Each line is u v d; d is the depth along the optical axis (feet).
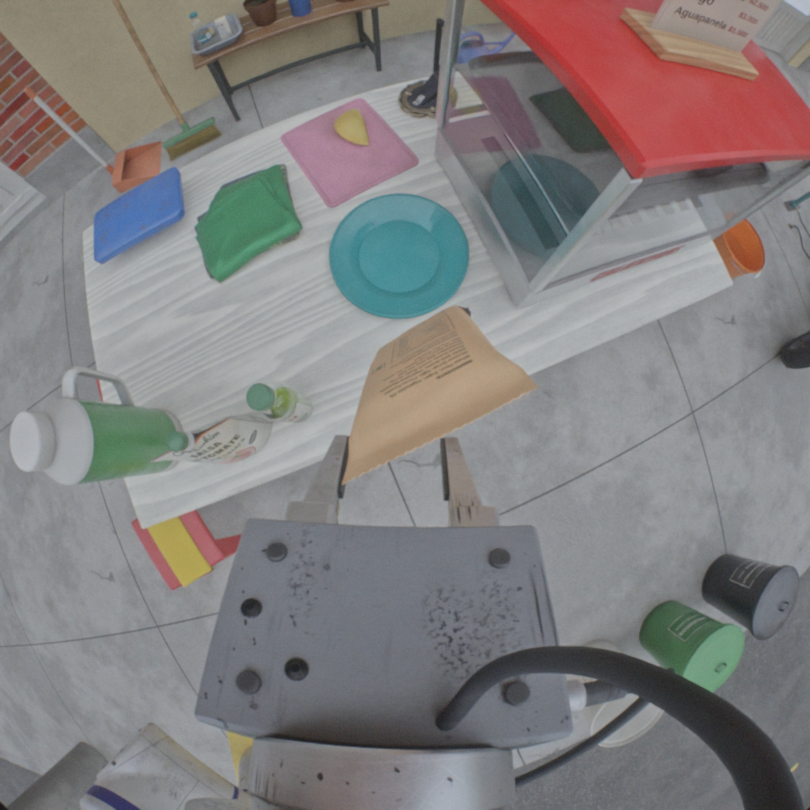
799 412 4.436
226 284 1.844
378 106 1.944
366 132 1.875
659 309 1.844
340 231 1.776
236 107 4.810
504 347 1.820
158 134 4.788
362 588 0.317
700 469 4.365
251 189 1.810
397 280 1.800
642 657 4.137
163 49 3.411
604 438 4.400
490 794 0.169
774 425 4.417
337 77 4.853
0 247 4.644
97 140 4.221
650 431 4.408
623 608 4.211
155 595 4.196
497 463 4.374
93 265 1.861
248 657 0.257
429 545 0.354
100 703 3.969
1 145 2.887
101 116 3.868
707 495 4.334
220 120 4.789
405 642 0.278
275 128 1.931
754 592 3.157
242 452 1.568
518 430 4.405
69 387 1.117
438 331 0.658
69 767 2.954
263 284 1.844
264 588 0.310
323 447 1.779
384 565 0.336
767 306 4.580
